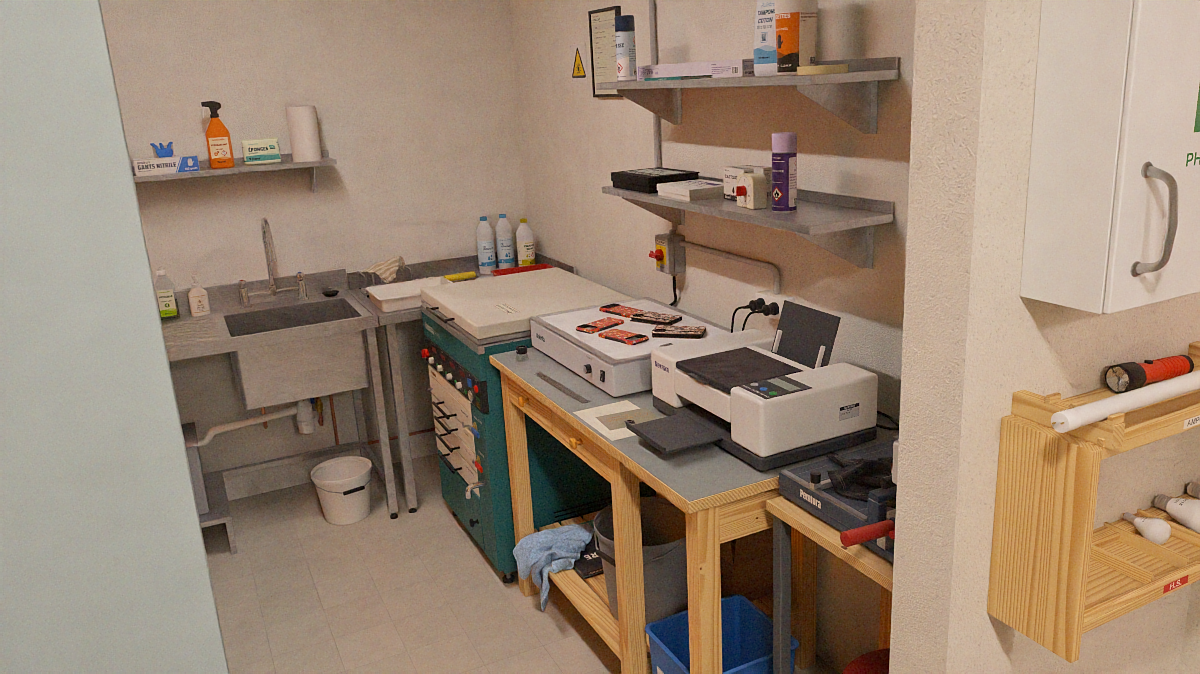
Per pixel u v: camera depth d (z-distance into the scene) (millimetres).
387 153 4086
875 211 2246
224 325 3601
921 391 1349
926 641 1430
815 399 2041
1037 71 1196
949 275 1262
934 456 1347
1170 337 1470
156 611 793
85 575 760
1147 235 1163
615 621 2661
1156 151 1133
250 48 3741
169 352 3292
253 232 3907
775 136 2257
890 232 2227
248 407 3508
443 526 3770
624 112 3361
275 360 3512
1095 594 1341
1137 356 1441
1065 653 1288
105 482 751
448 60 4115
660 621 2424
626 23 2810
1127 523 1505
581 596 2799
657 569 2537
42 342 707
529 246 4222
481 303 3304
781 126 2541
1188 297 1467
